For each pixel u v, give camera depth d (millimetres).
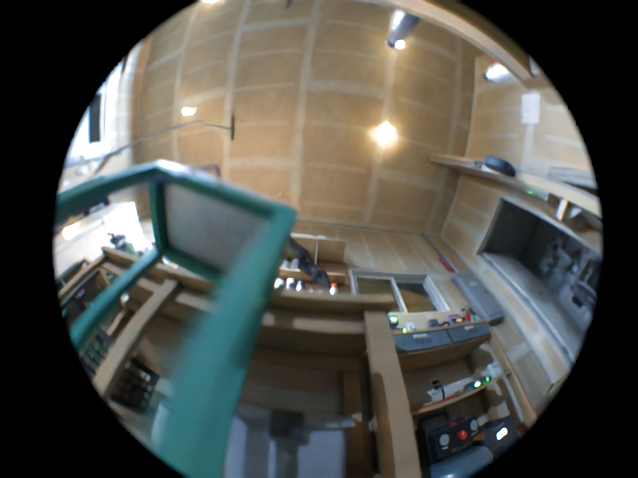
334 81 1676
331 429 281
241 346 116
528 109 676
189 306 526
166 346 699
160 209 339
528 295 1026
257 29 1104
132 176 201
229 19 873
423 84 1576
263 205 325
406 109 1825
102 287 641
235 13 816
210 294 598
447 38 997
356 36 1249
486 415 414
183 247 424
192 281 572
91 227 586
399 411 278
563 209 400
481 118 1497
